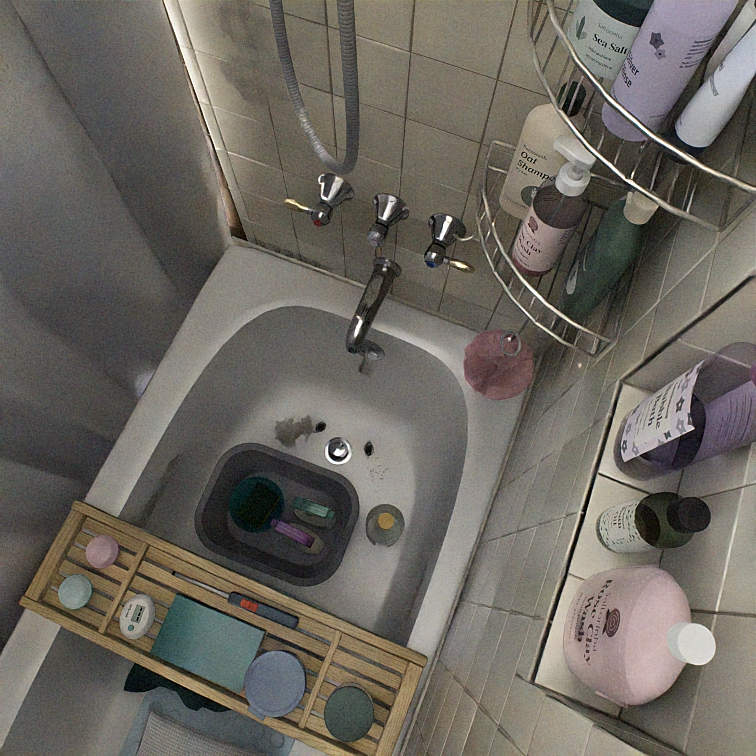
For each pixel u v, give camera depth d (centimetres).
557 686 54.3
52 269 95.3
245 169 108.7
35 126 66.5
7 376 82.0
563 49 62.4
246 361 141.4
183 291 146.6
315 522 136.2
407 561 144.1
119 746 132.2
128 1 72.6
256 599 109.8
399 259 116.4
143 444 121.0
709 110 42.2
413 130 82.6
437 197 94.1
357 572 145.4
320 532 148.0
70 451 123.2
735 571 44.9
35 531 106.6
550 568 61.4
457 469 126.2
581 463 65.5
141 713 134.0
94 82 84.7
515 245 73.9
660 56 40.6
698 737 41.1
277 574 133.2
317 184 104.1
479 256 104.5
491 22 62.9
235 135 100.2
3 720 104.2
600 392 69.2
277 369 153.3
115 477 118.7
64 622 105.9
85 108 88.1
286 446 155.3
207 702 131.4
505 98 71.3
